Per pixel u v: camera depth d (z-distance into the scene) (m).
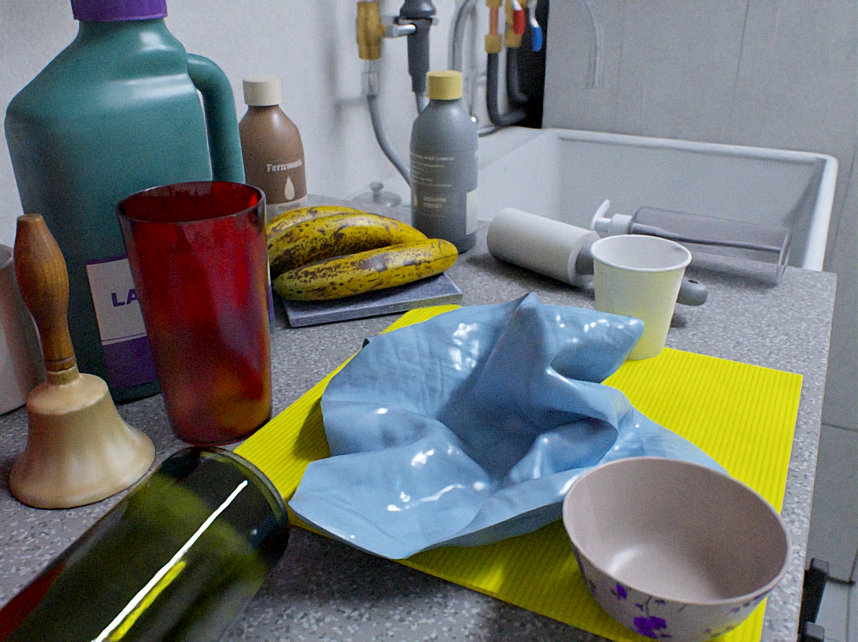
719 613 0.316
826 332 0.643
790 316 0.671
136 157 0.495
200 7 0.797
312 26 0.967
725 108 1.360
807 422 0.523
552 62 1.464
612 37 1.399
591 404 0.439
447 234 0.790
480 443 0.492
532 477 0.422
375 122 1.030
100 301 0.513
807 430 0.515
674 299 0.580
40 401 0.448
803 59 1.278
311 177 1.025
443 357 0.535
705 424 0.515
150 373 0.549
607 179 1.462
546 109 1.504
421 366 0.530
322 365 0.598
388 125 1.177
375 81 1.007
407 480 0.438
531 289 0.727
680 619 0.319
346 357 0.610
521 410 0.476
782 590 0.388
